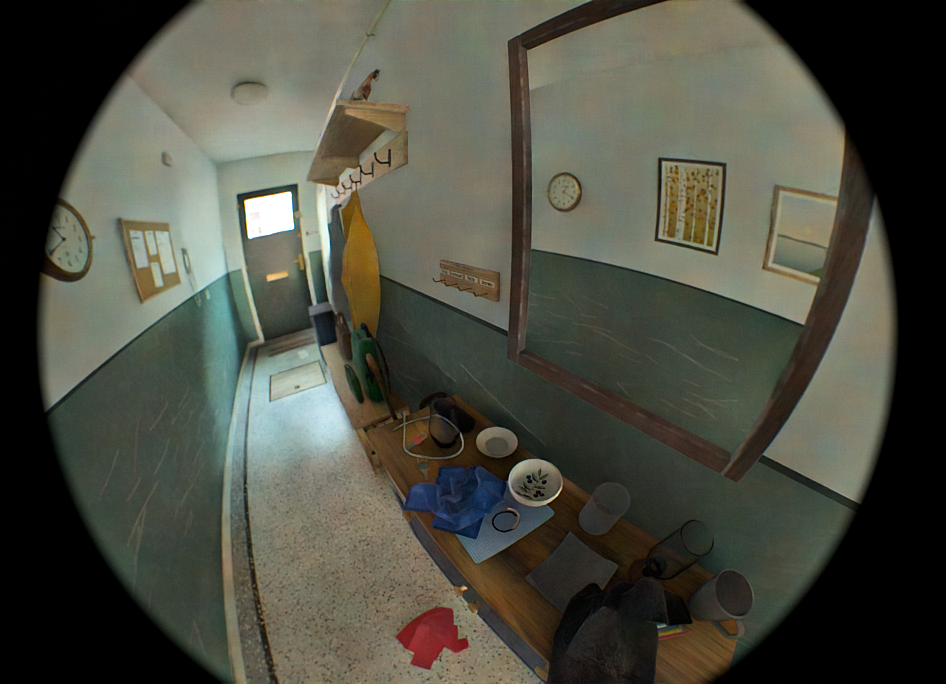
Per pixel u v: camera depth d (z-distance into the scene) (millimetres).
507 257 546
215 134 1221
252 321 2839
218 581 486
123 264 526
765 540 163
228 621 370
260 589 584
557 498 483
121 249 507
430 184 697
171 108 639
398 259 1013
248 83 807
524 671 418
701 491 276
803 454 139
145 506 360
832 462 102
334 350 1930
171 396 803
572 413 506
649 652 137
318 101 1383
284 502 1083
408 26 519
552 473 516
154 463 506
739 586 147
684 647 130
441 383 983
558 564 335
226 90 782
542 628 229
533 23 264
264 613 490
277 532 895
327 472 1355
